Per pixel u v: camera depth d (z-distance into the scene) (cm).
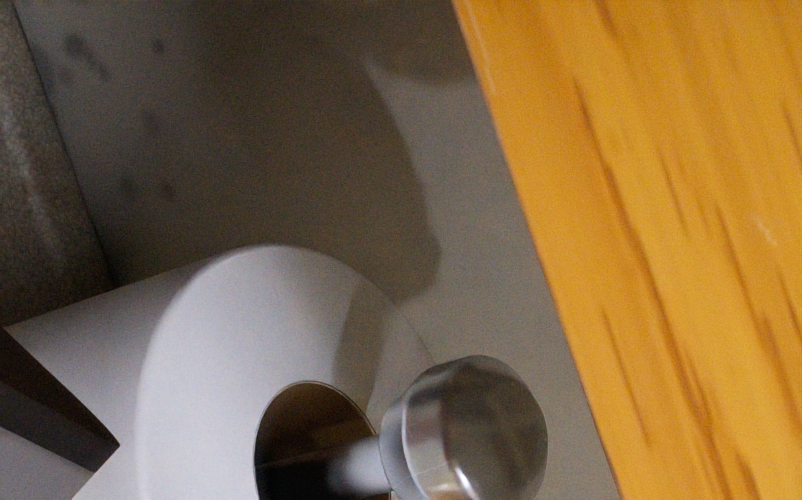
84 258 62.4
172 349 45.2
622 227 15.4
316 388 48.7
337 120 58.5
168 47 60.5
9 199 61.9
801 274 14.8
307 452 48.0
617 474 16.0
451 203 57.5
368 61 57.5
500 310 57.7
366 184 58.6
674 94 14.9
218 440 45.7
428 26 56.4
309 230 59.9
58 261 61.8
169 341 45.1
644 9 14.9
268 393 47.1
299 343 48.2
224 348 46.4
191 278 46.2
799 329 15.0
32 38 62.8
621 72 15.1
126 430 44.3
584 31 15.1
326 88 58.4
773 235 14.9
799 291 14.9
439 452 44.3
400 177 58.0
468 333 58.3
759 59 14.6
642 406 15.7
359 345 49.8
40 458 10.0
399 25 56.8
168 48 60.5
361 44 57.5
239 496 45.8
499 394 45.0
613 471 16.0
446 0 55.9
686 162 15.0
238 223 61.0
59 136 62.6
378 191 58.5
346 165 58.8
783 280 14.9
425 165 57.6
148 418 44.3
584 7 15.1
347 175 58.8
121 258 63.4
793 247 14.8
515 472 44.9
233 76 59.7
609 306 15.6
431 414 44.4
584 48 15.2
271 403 49.5
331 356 48.9
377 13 57.0
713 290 15.2
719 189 15.0
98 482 44.5
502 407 44.9
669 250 15.3
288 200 60.0
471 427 44.3
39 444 9.8
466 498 44.6
